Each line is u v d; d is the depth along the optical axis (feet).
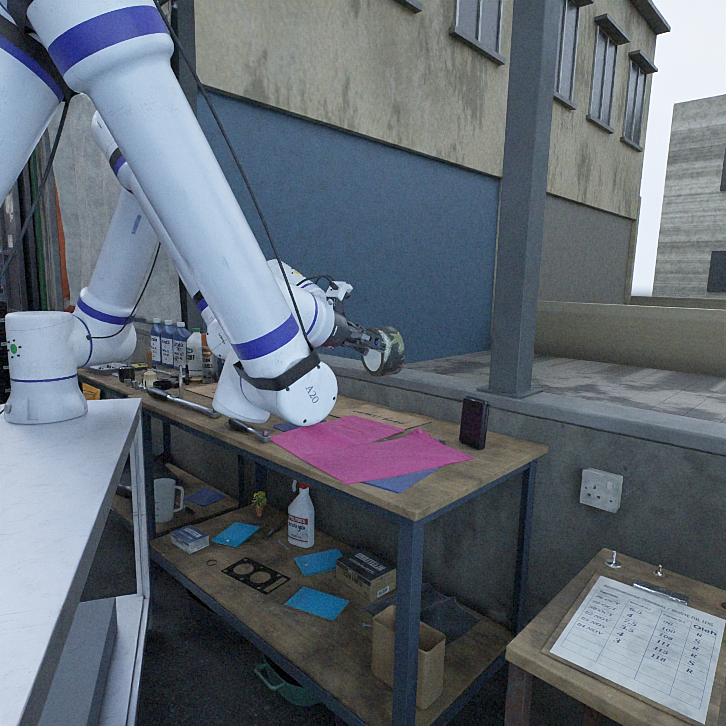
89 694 3.948
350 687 4.026
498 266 4.770
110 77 1.820
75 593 2.291
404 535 3.257
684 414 16.291
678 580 3.351
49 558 2.387
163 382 6.754
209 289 2.202
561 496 4.483
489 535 5.026
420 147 22.832
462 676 4.165
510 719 2.761
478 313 28.744
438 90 23.221
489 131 26.628
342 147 19.933
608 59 36.152
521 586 4.537
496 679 5.146
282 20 16.955
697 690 2.426
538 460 4.594
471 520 5.151
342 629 4.687
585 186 36.286
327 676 4.132
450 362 25.433
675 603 3.085
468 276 27.524
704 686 2.451
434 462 3.888
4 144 2.011
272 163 17.770
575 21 31.810
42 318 4.412
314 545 6.139
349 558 5.444
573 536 4.447
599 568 3.446
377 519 6.056
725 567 3.698
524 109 4.449
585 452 4.300
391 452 4.106
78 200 11.673
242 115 16.703
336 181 19.939
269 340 2.306
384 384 5.745
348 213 20.653
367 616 4.875
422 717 3.766
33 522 2.724
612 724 4.385
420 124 22.631
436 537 5.479
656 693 2.402
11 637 1.869
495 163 27.438
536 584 4.735
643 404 17.515
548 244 33.924
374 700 3.908
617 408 4.402
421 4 21.201
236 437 4.434
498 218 28.874
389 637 3.971
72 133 11.414
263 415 2.872
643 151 44.100
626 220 44.177
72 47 1.746
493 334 4.878
